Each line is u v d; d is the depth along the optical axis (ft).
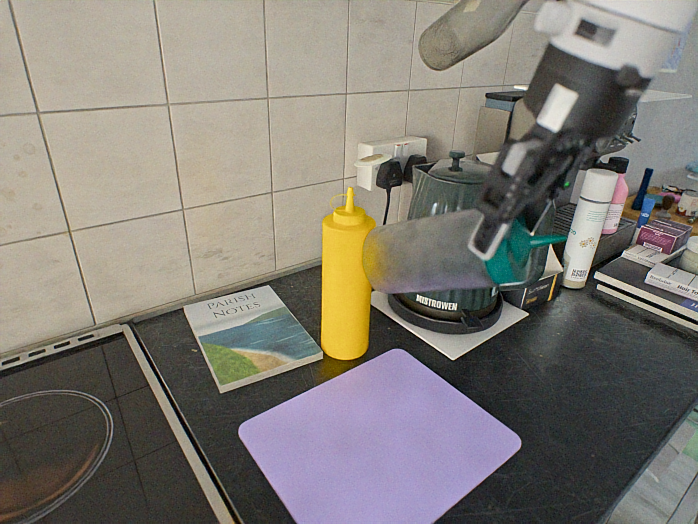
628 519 3.028
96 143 1.876
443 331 2.220
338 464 1.546
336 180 2.758
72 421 1.625
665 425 1.764
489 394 1.895
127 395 1.752
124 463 1.476
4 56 1.584
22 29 1.586
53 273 1.967
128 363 1.921
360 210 1.855
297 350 2.061
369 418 1.738
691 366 2.098
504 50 3.247
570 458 1.611
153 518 1.312
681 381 2.001
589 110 0.964
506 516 1.406
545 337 2.274
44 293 1.975
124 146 1.948
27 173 1.765
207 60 2.021
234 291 2.577
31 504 1.332
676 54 5.207
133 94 1.890
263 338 2.134
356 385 1.900
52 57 1.672
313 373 1.978
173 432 1.600
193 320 2.244
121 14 1.753
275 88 2.277
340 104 2.557
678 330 2.365
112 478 1.424
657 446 1.685
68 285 2.025
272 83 2.256
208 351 2.032
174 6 1.856
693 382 1.997
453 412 1.779
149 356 2.042
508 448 1.628
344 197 2.847
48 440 1.545
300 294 2.572
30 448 1.512
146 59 1.869
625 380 1.998
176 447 1.542
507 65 3.336
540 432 1.717
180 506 1.349
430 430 1.694
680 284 2.439
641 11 0.843
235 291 2.578
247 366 1.951
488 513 1.413
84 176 1.896
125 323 2.293
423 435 1.671
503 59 3.279
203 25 1.954
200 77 2.032
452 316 2.217
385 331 2.278
